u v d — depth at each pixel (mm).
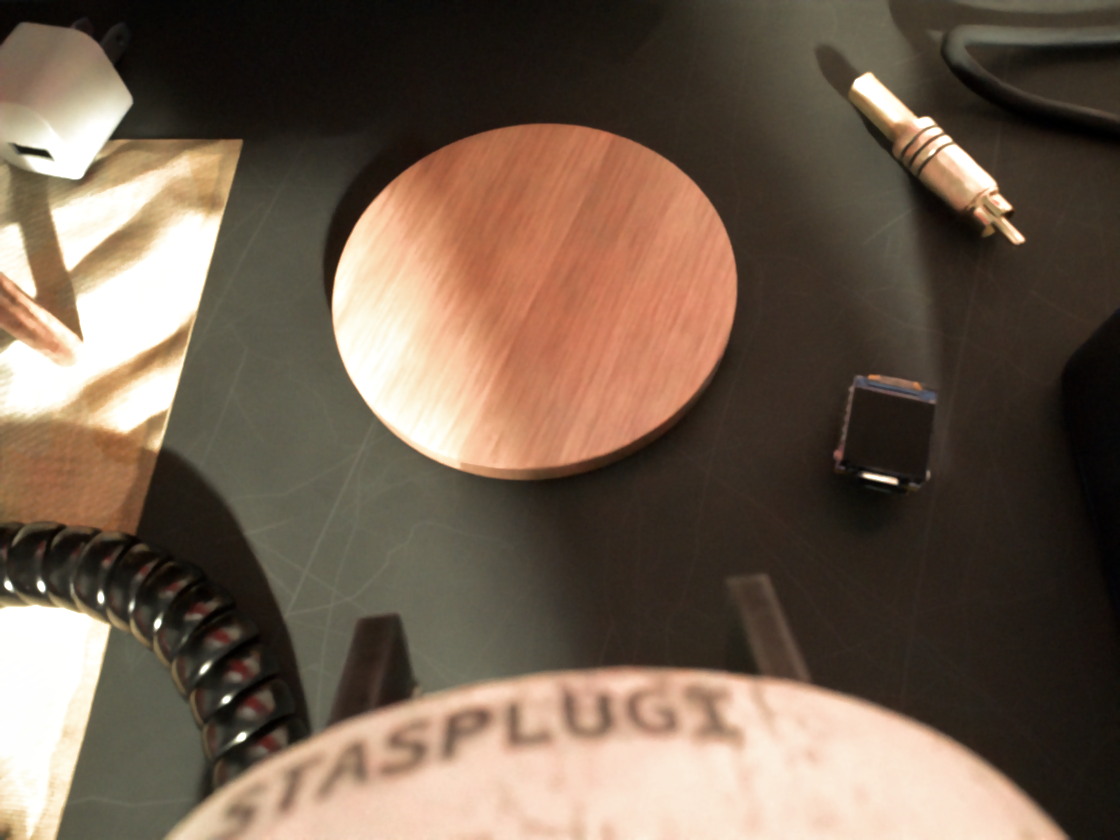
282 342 218
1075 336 201
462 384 199
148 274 229
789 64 243
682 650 179
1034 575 179
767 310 210
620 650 180
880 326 206
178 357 217
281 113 251
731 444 197
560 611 184
